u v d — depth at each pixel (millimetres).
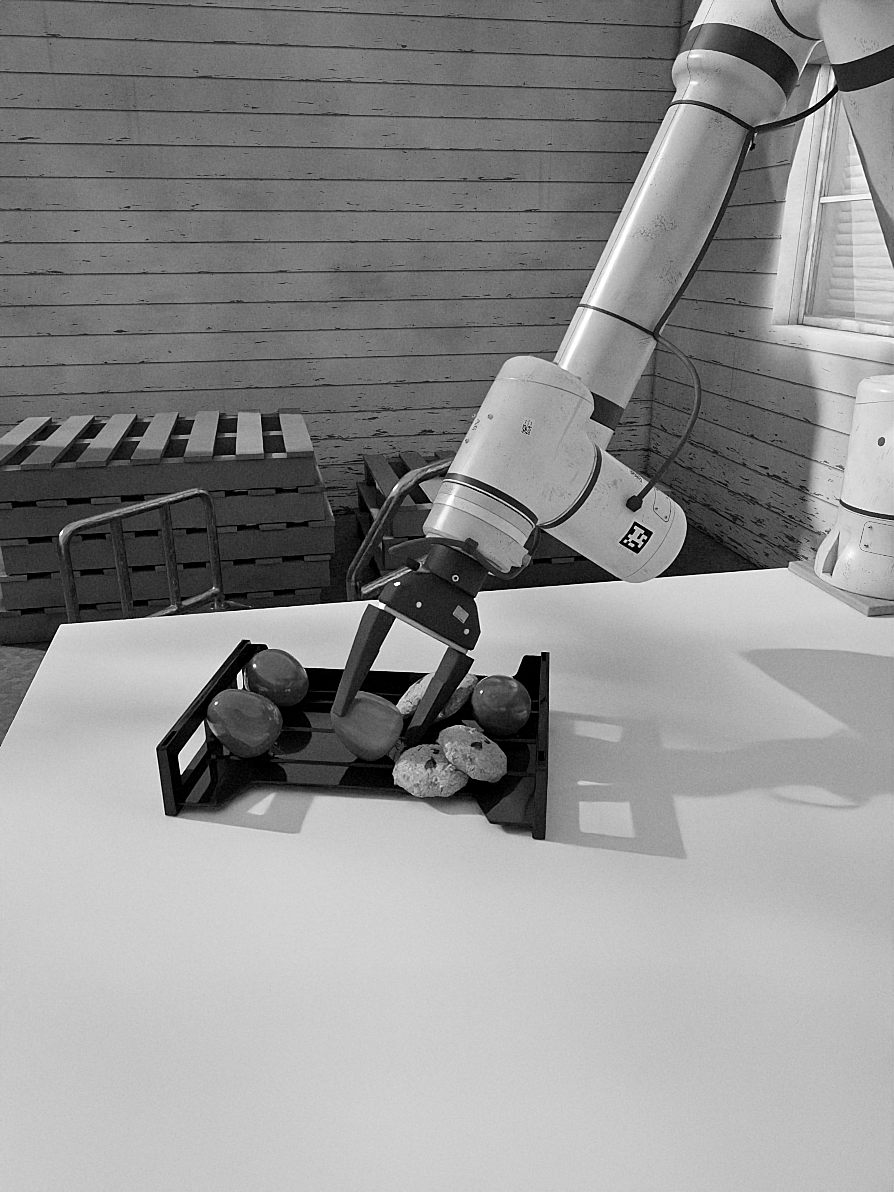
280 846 764
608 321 984
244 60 4157
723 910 687
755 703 999
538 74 4424
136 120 4155
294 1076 551
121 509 2519
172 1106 532
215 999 608
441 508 851
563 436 852
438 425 4935
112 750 911
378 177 4442
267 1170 495
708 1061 560
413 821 796
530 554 913
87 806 820
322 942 658
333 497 4958
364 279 4595
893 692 1022
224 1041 576
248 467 3318
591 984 619
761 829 783
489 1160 500
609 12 4390
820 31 879
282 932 668
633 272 973
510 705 872
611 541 904
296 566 3487
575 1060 561
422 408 4885
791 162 3666
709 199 963
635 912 686
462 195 4548
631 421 5150
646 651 1129
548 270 4762
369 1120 523
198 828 788
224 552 3411
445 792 806
